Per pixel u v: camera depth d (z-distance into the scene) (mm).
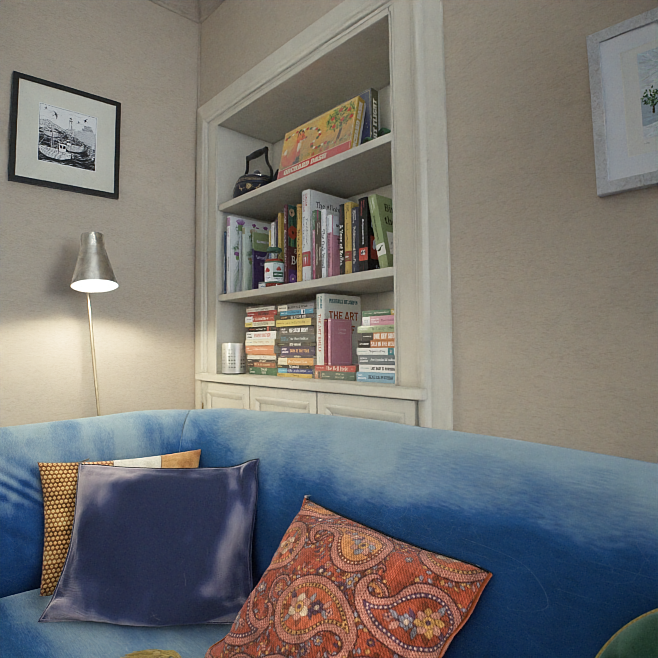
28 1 1747
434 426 1248
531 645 759
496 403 1136
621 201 944
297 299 2041
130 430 1601
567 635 722
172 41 2160
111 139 1942
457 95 1225
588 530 747
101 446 1520
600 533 734
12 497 1314
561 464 840
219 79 2112
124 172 1998
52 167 1789
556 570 757
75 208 1860
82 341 1866
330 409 1513
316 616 842
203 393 2103
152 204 2080
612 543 717
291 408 1668
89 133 1882
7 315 1689
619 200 947
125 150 2003
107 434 1552
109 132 1936
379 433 1151
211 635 1101
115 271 1963
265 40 1859
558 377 1032
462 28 1215
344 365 1630
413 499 980
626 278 937
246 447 1450
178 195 2167
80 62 1880
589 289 988
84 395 1864
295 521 1095
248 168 2156
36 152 1750
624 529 714
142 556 1184
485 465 920
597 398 973
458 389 1212
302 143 1786
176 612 1120
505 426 1118
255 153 2086
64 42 1837
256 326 1957
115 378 1950
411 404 1285
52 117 1787
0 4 1681
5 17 1693
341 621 813
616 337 949
